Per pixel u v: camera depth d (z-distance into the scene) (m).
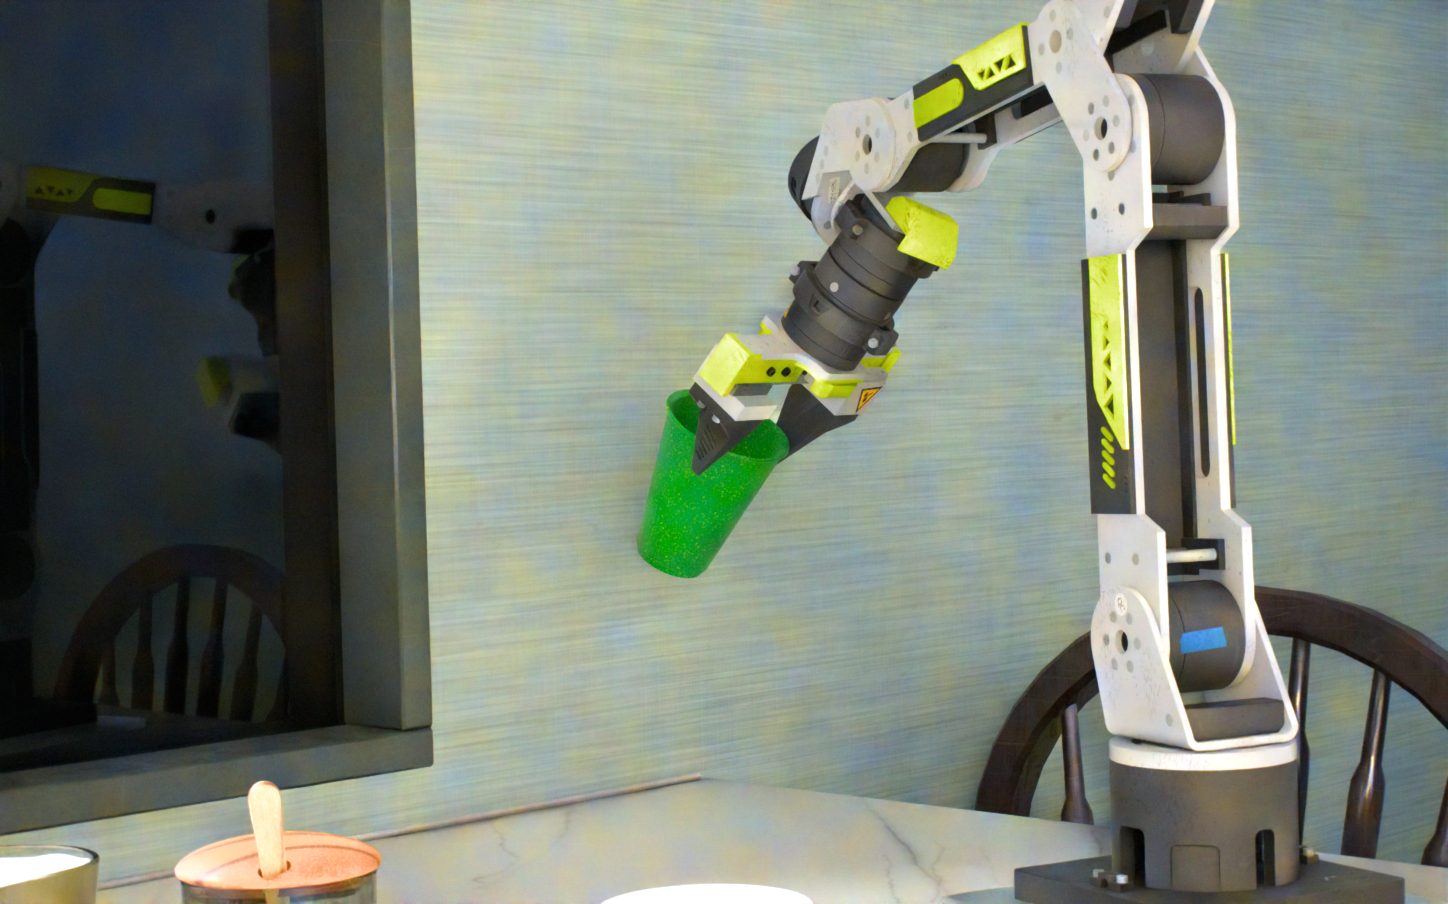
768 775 1.897
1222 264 1.350
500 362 1.716
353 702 1.686
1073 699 1.990
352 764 1.622
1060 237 2.153
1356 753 2.480
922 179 1.550
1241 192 2.346
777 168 1.908
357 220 1.667
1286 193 2.399
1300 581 2.412
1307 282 2.424
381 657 1.664
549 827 1.662
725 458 1.641
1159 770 1.291
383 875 1.515
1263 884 1.298
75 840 1.485
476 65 1.703
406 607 1.653
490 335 1.710
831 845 1.571
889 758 1.994
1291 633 1.864
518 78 1.729
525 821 1.688
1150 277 1.367
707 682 1.853
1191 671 1.320
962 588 2.058
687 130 1.842
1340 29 2.469
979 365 2.075
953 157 1.549
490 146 1.711
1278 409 2.387
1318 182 2.439
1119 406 1.325
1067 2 1.357
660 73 1.823
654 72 1.819
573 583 1.761
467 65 1.697
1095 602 2.184
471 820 1.690
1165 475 1.368
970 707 2.064
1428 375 2.583
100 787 1.493
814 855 1.540
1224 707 1.299
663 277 1.824
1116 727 1.338
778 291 1.908
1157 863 1.293
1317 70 2.439
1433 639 2.586
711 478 1.650
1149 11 1.378
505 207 1.720
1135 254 1.363
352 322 1.674
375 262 1.655
